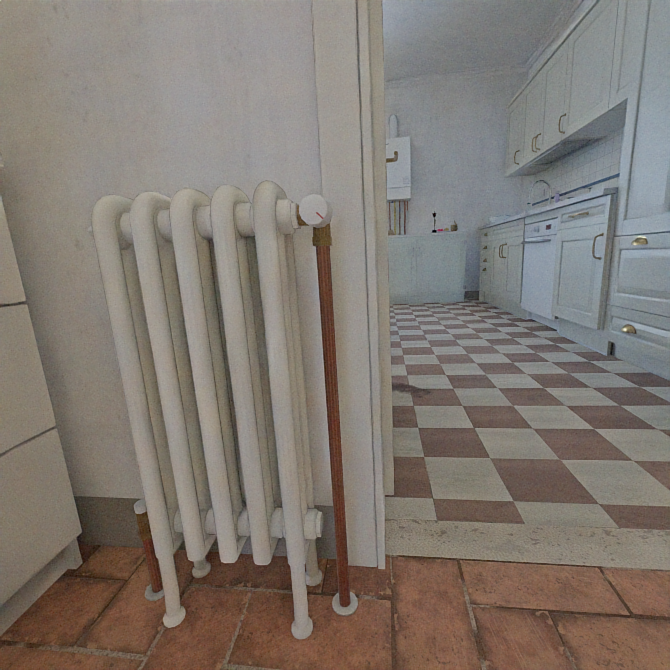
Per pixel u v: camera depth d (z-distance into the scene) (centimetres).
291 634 61.3
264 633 61.7
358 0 51.9
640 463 103.0
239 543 63.0
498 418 135.5
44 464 68.6
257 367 57.4
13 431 63.1
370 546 72.4
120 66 59.9
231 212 48.4
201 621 64.5
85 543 84.2
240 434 54.4
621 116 237.9
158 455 62.6
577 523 82.2
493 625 60.9
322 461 71.5
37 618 66.8
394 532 82.6
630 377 169.1
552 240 253.4
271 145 59.6
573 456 108.4
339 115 55.8
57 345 73.4
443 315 366.4
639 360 181.2
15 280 64.2
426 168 460.7
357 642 59.4
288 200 50.5
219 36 57.0
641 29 165.5
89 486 80.4
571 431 123.0
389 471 92.7
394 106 449.8
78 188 65.5
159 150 62.1
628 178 177.1
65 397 75.9
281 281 50.5
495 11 324.8
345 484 70.0
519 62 416.1
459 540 79.2
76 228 67.2
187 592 70.4
